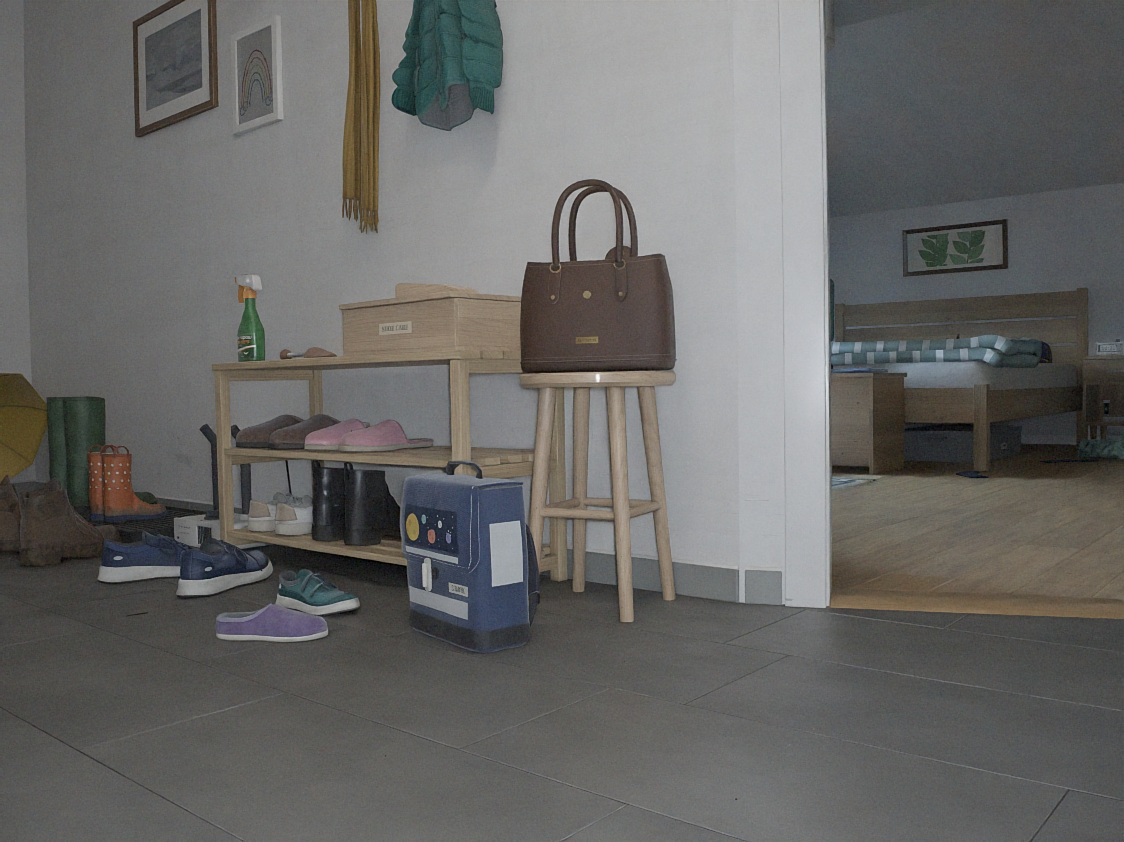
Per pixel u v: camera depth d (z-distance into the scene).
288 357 2.469
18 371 4.051
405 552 1.724
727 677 1.431
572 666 1.505
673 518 2.011
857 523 2.941
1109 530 2.689
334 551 2.211
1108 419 5.691
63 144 3.800
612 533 2.115
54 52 3.830
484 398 2.347
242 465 2.676
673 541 2.014
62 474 3.144
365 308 2.163
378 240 2.573
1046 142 5.811
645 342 1.808
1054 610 1.749
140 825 0.961
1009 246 6.340
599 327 1.835
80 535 2.532
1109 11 4.883
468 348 1.994
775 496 1.888
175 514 3.148
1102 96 5.369
